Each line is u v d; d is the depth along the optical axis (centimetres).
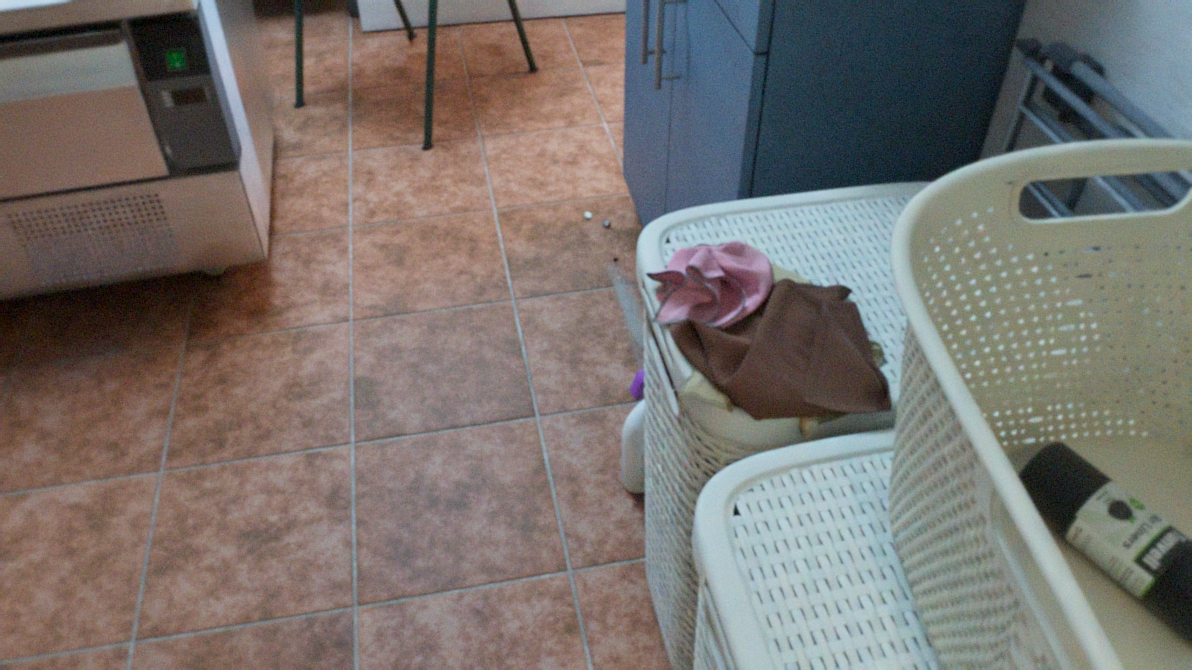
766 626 68.7
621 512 150.5
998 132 129.0
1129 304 70.9
